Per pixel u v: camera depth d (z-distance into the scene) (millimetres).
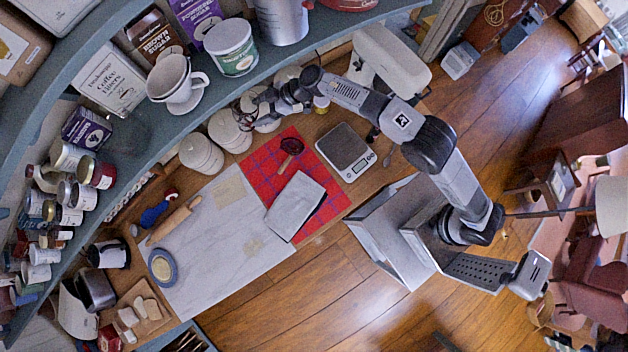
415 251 831
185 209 858
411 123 424
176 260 867
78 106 310
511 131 1987
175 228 894
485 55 2171
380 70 735
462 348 1550
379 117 449
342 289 1702
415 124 423
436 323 1624
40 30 112
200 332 1491
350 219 1346
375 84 911
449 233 675
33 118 128
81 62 149
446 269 675
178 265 863
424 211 825
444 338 1423
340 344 1605
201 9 366
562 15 2526
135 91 417
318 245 1768
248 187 932
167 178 936
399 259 925
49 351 441
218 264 871
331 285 1708
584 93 1254
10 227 274
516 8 1105
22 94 131
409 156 452
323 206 918
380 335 1617
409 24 2209
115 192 413
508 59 2191
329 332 1627
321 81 528
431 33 1730
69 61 133
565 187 1200
